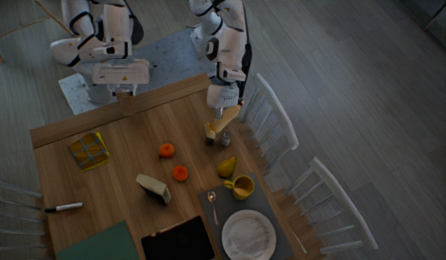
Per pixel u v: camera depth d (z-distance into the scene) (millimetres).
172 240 1080
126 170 1198
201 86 1410
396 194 2016
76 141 1218
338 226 1892
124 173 1192
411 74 2516
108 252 1053
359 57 2565
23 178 1899
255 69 2430
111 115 1308
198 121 1323
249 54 1074
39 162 1189
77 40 1246
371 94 2391
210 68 1711
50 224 1086
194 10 1453
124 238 1077
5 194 1847
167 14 2649
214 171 1221
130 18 1109
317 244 1398
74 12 1239
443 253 1858
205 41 1685
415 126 2278
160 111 1333
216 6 1091
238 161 1248
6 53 2338
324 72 2463
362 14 2819
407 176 2082
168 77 1662
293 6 2806
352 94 2378
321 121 2243
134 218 1115
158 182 1006
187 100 1369
